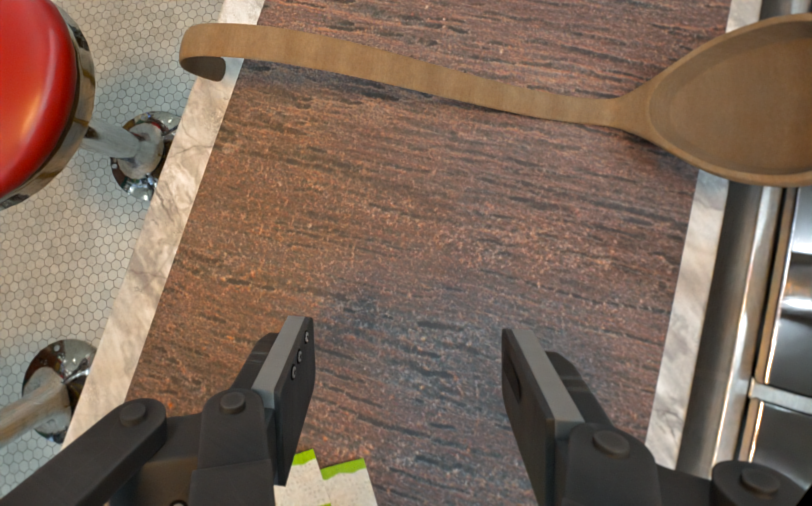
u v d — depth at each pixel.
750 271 0.217
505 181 0.249
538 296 0.236
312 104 0.270
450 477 0.225
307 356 0.123
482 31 0.266
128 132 1.052
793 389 0.199
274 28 0.223
